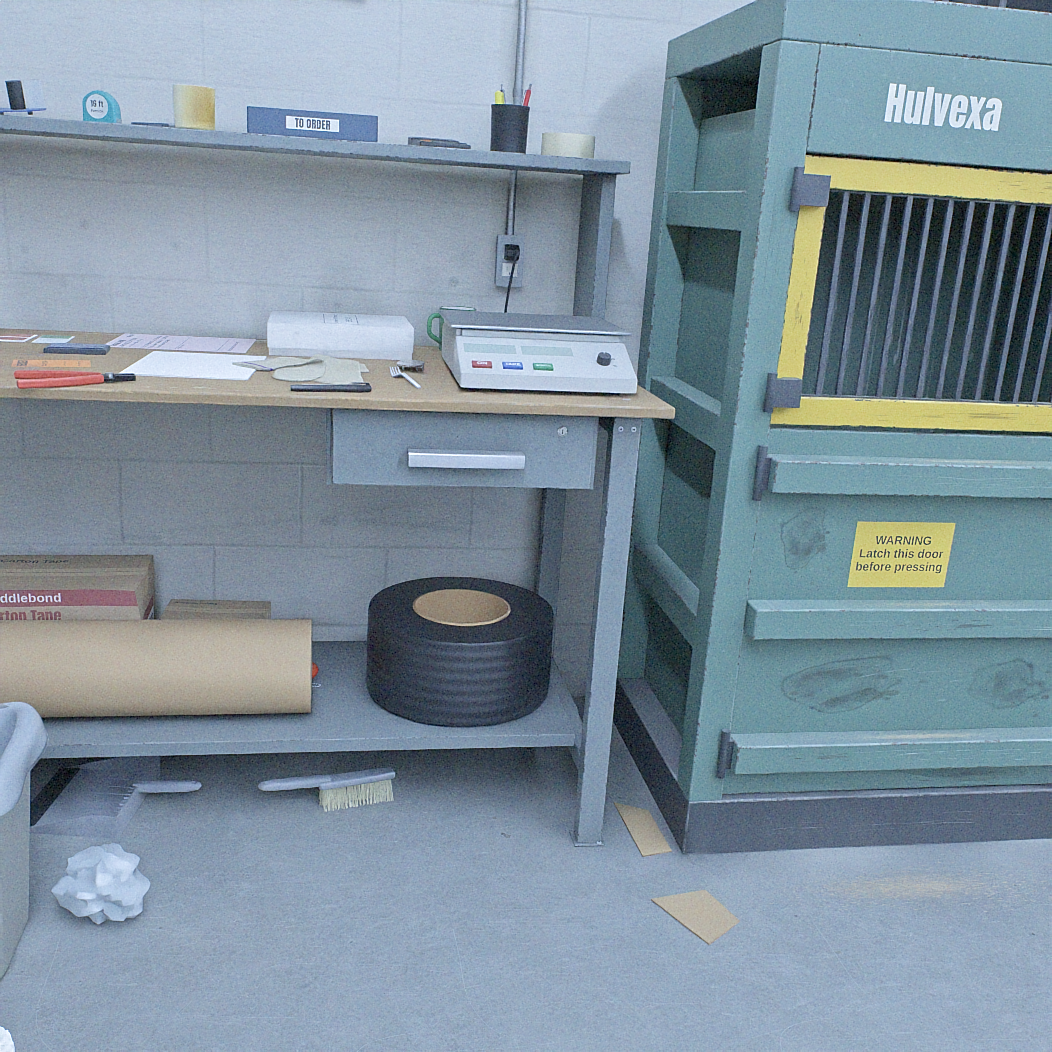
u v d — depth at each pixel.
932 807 2.210
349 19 2.256
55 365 1.886
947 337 1.931
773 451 1.937
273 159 2.311
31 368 1.844
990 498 2.038
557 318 2.168
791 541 1.996
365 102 2.308
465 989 1.739
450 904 1.947
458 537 2.630
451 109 2.341
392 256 2.411
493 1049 1.619
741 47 1.883
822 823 2.177
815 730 2.127
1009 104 1.807
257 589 2.586
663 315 2.398
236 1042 1.601
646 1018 1.702
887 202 1.840
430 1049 1.611
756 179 1.808
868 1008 1.755
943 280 2.503
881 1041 1.686
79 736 2.046
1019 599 2.115
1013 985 1.831
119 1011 1.646
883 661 2.106
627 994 1.751
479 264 2.447
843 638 2.012
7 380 1.723
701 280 2.276
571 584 2.716
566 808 2.284
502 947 1.843
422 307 2.454
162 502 2.488
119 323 2.358
